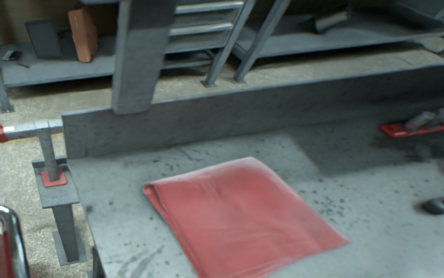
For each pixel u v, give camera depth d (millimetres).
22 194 1442
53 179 703
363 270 317
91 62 1838
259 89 360
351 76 374
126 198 378
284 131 451
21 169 1542
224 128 424
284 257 319
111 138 393
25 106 1865
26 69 1798
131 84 292
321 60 2155
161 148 432
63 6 1875
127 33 240
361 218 356
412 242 336
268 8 2172
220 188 371
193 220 348
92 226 354
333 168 405
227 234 338
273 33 2041
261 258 318
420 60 2141
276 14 1573
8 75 1760
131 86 295
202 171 385
